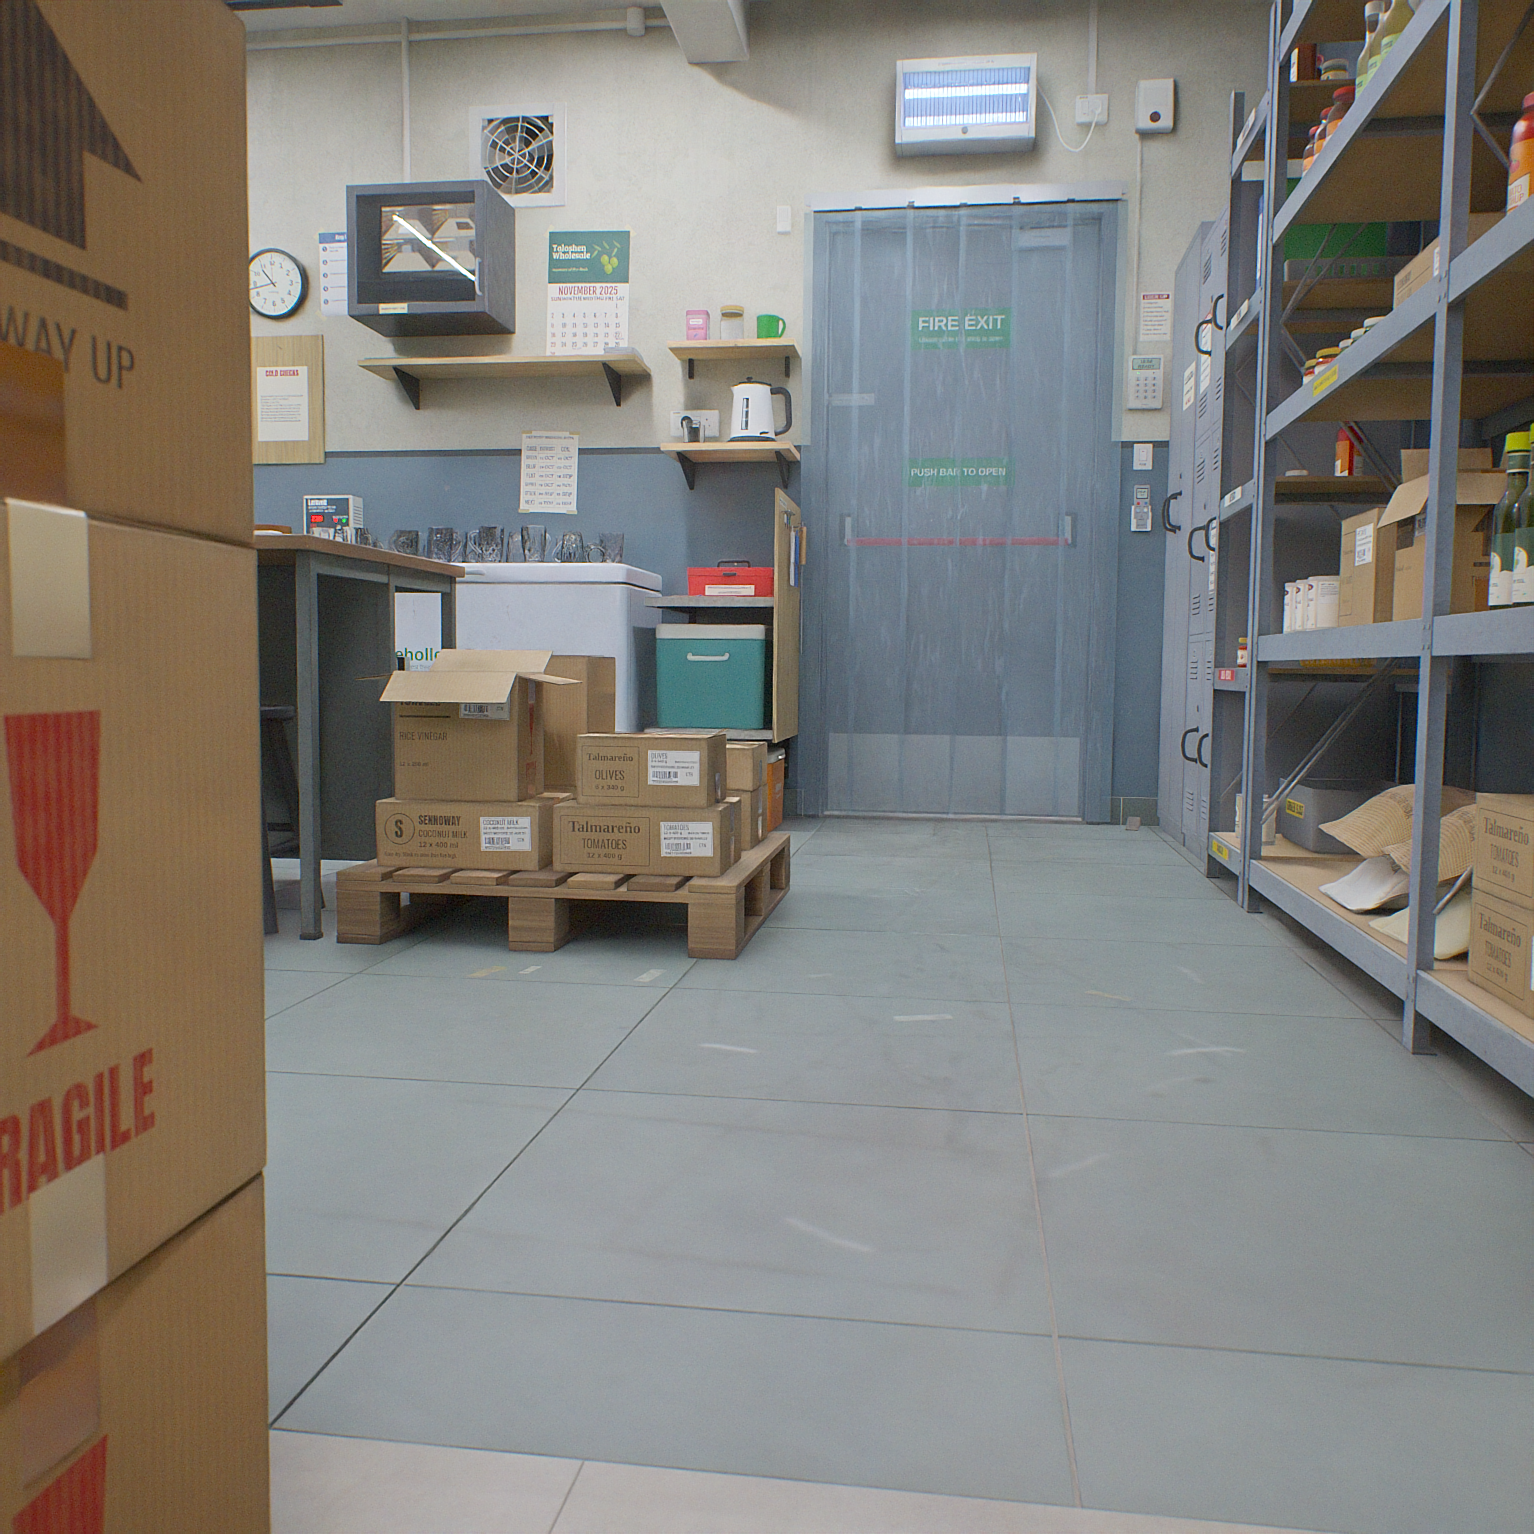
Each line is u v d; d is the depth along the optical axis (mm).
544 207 4899
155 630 614
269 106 5019
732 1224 1323
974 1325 1124
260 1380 726
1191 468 4149
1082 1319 1136
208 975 664
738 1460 929
